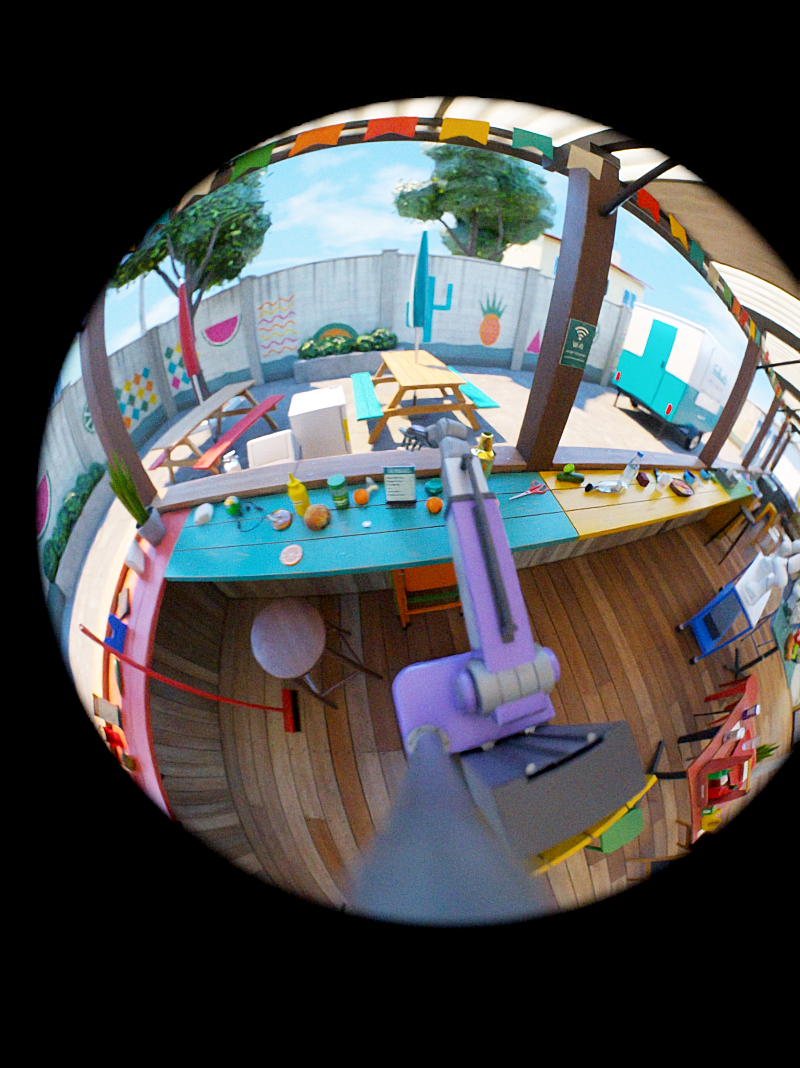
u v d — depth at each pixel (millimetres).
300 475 922
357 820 589
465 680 367
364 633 1452
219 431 2947
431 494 981
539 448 1060
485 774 239
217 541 708
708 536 2373
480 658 397
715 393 3346
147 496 675
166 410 3523
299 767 764
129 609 376
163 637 626
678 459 1476
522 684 351
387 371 4839
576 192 284
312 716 1023
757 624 1244
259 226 1536
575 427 3846
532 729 419
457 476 525
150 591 478
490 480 1074
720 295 759
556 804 154
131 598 412
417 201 2957
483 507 460
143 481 638
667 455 1473
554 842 103
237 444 2791
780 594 1592
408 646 1432
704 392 3284
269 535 767
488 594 422
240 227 1141
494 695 339
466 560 443
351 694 1172
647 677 1265
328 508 883
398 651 1402
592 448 1302
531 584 1811
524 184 2114
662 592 1783
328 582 1478
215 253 1270
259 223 1479
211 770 411
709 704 949
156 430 3282
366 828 556
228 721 802
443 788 90
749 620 804
